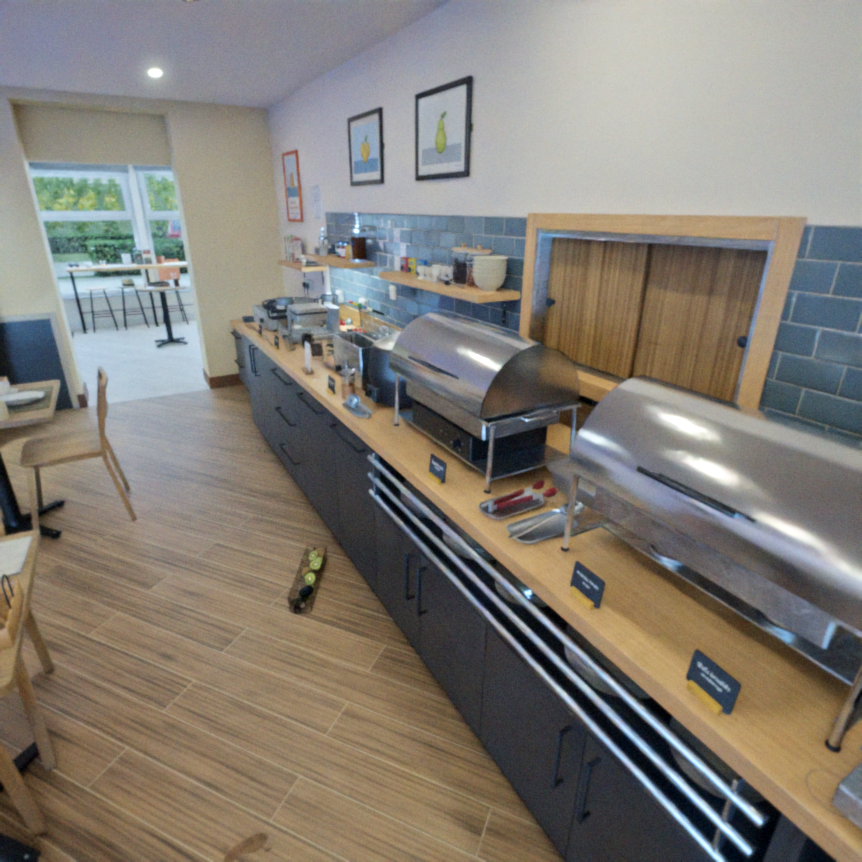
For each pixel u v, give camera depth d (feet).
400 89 9.220
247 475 12.126
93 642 7.480
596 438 3.928
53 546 9.585
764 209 4.524
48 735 6.165
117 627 7.747
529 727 4.809
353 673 6.992
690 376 5.721
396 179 9.924
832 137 4.020
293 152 14.412
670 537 3.600
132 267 25.521
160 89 13.418
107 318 26.710
